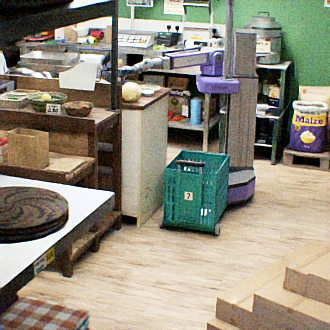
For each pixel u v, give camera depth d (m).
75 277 3.778
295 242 4.279
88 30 6.430
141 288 3.682
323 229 4.478
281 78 5.724
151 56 5.836
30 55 3.744
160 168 4.694
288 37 5.995
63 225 1.229
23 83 4.352
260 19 5.726
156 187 4.663
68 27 6.237
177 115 6.291
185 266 3.944
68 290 3.632
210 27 5.953
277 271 3.060
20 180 1.447
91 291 3.632
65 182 3.554
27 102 4.188
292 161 5.695
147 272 3.863
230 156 4.814
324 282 2.539
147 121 4.325
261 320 2.652
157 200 4.719
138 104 4.201
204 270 3.900
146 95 4.399
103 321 3.343
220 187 4.396
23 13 1.016
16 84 4.368
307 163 5.811
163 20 6.346
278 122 5.647
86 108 3.920
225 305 2.814
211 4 6.145
